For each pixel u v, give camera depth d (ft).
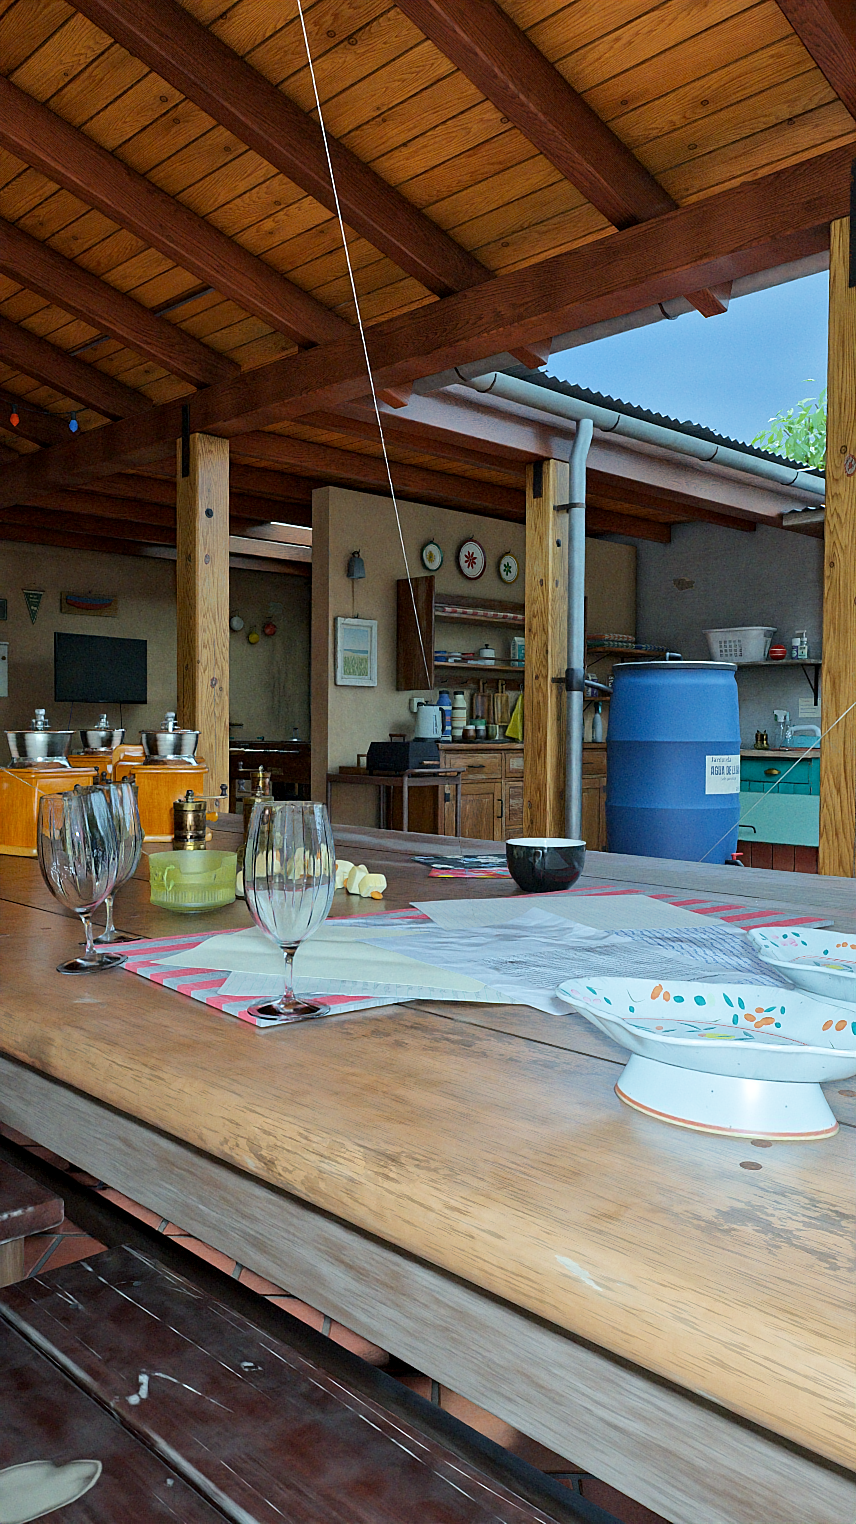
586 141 8.812
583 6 7.964
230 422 13.520
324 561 20.231
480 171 9.830
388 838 6.651
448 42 7.927
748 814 17.534
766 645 24.014
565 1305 1.430
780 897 4.424
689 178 9.398
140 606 31.412
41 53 9.532
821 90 8.255
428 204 10.406
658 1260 1.400
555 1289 1.441
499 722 23.197
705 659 25.362
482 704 22.826
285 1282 2.171
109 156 10.606
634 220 9.344
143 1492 2.618
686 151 9.109
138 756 7.376
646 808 15.461
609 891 4.432
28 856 5.606
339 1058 2.238
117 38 8.543
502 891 4.543
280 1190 2.178
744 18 7.795
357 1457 2.745
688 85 8.456
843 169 7.981
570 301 9.733
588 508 23.793
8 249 12.115
